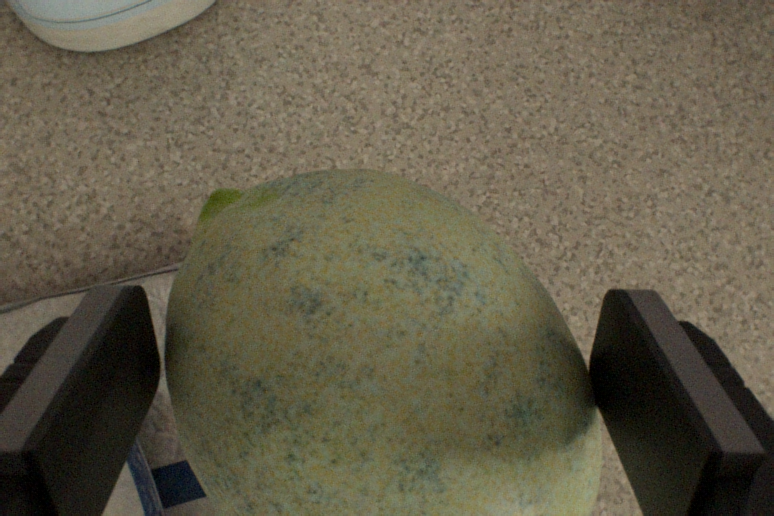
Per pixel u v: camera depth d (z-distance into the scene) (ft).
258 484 0.309
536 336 0.328
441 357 0.299
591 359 0.375
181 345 0.335
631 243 0.845
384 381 0.290
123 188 0.820
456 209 0.361
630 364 0.318
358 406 0.289
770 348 0.821
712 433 0.252
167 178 0.827
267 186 0.383
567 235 0.842
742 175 0.879
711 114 0.899
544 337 0.332
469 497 0.297
